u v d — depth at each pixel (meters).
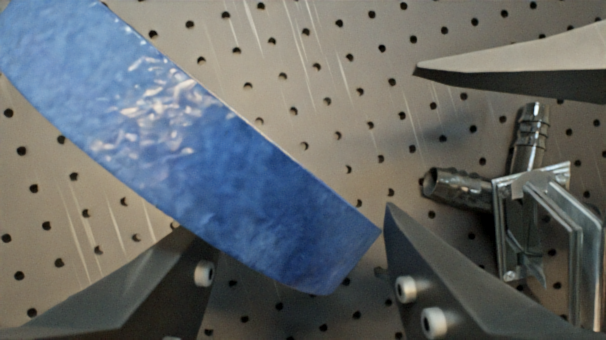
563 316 0.265
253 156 0.087
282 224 0.094
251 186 0.089
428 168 0.319
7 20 0.099
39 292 0.280
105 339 0.067
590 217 0.236
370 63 0.313
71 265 0.283
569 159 0.336
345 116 0.310
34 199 0.279
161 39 0.291
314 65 0.315
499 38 0.327
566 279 0.249
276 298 0.302
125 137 0.084
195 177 0.086
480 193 0.297
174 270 0.091
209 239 0.089
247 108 0.300
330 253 0.107
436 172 0.312
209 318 0.296
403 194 0.316
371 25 0.313
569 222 0.235
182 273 0.095
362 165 0.312
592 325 0.263
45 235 0.280
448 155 0.321
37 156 0.280
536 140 0.308
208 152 0.085
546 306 0.288
